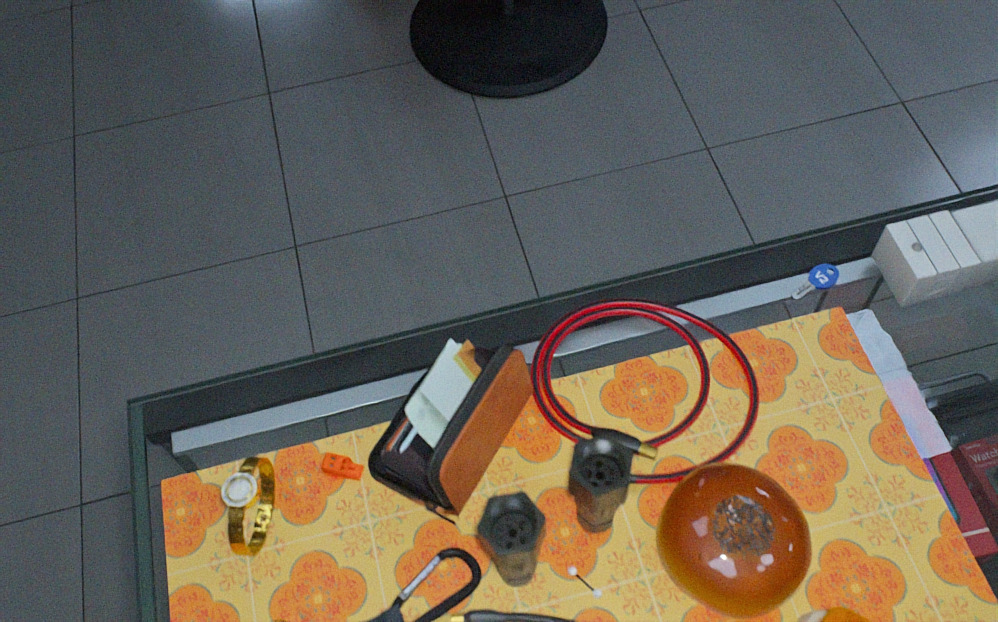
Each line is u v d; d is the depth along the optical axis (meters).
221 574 0.622
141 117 2.148
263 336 1.828
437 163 2.030
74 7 2.356
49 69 2.247
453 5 2.241
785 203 1.926
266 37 2.263
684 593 0.594
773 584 0.568
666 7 2.243
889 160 1.969
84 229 1.988
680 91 2.102
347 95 2.149
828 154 1.986
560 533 0.625
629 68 2.146
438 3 2.251
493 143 2.051
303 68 2.202
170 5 2.342
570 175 1.994
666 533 0.592
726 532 0.577
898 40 2.147
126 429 1.738
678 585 0.590
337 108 2.130
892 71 2.099
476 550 0.622
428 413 0.605
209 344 1.824
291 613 0.607
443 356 0.610
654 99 2.093
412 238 1.930
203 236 1.962
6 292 1.914
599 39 2.171
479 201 1.971
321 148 2.070
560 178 1.991
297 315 1.849
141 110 2.159
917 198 1.915
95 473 1.696
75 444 1.728
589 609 0.598
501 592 0.607
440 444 0.569
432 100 2.127
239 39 2.265
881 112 2.038
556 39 2.164
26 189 2.054
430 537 0.628
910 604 0.589
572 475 0.542
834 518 0.620
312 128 2.102
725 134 2.029
